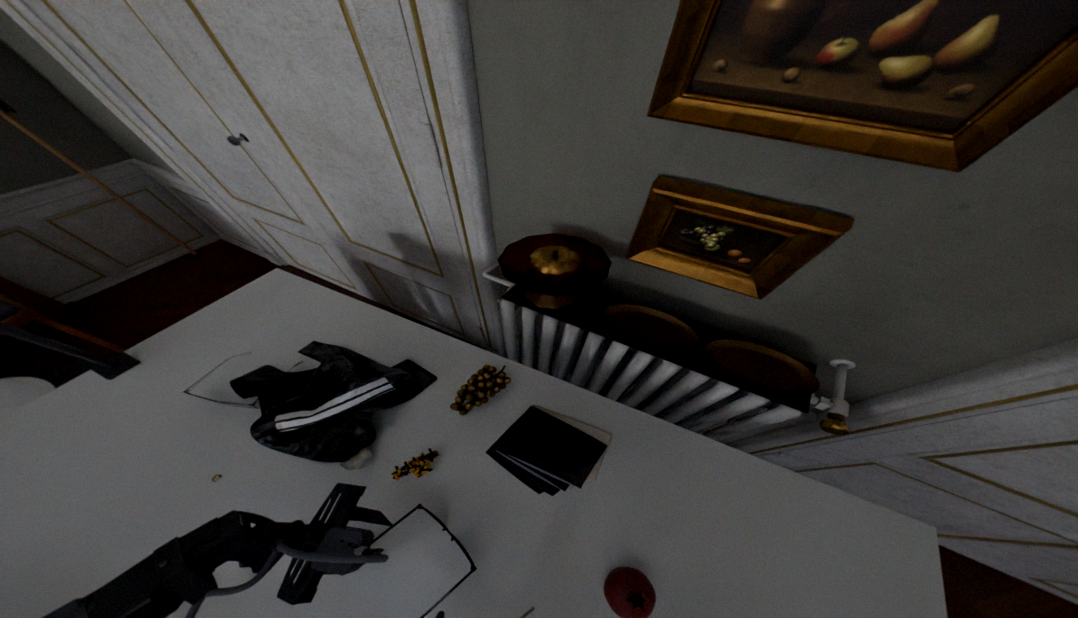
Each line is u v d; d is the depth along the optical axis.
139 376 0.724
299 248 1.801
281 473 0.602
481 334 1.564
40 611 0.474
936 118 0.362
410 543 0.537
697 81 0.430
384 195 1.003
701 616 0.487
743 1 0.353
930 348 0.599
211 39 0.785
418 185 0.885
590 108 0.527
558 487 0.591
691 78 0.427
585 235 0.757
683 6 0.361
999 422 0.663
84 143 1.658
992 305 0.497
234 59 0.820
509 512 0.569
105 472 0.596
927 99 0.353
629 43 0.438
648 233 0.636
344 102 0.764
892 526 0.568
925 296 0.530
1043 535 0.903
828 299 0.611
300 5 0.614
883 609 0.496
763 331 0.750
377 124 0.778
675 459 0.633
